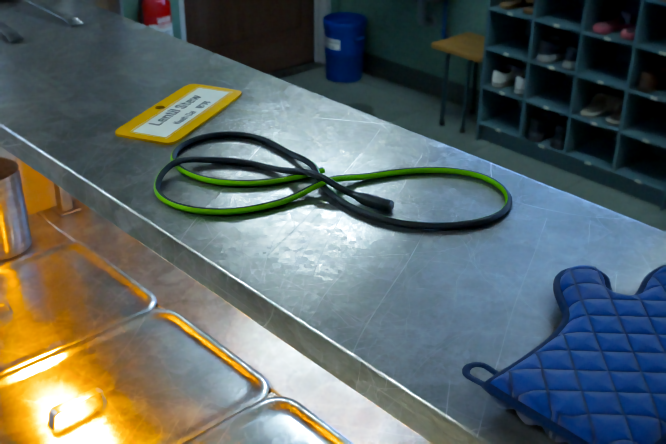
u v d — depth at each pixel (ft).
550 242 2.806
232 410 4.511
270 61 17.749
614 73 13.180
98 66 4.246
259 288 2.562
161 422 4.445
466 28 15.756
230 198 3.055
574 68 13.260
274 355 4.949
